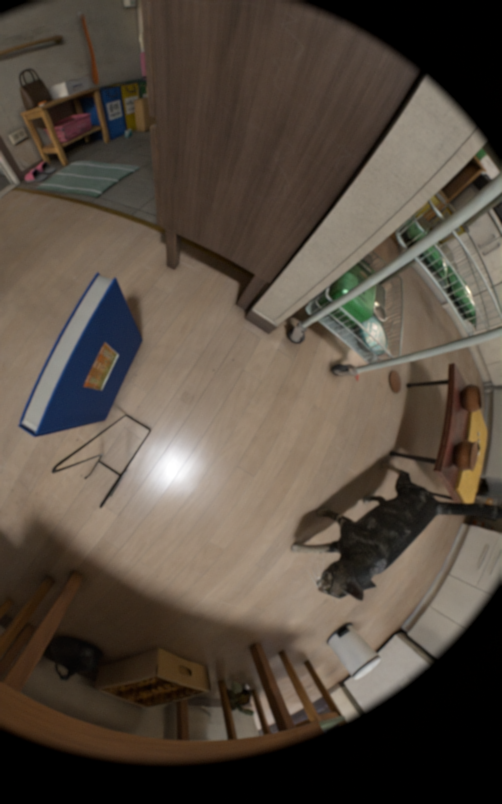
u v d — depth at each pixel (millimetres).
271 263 377
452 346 174
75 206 729
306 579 409
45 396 244
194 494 492
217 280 625
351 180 147
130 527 472
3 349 584
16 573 416
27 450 516
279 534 457
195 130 197
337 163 136
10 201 787
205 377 558
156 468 508
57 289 627
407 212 109
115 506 486
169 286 620
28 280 641
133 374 562
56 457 513
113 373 448
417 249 142
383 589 333
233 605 402
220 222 360
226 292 615
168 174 306
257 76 80
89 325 265
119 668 284
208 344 578
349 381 550
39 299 621
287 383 552
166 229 469
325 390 546
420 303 634
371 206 144
